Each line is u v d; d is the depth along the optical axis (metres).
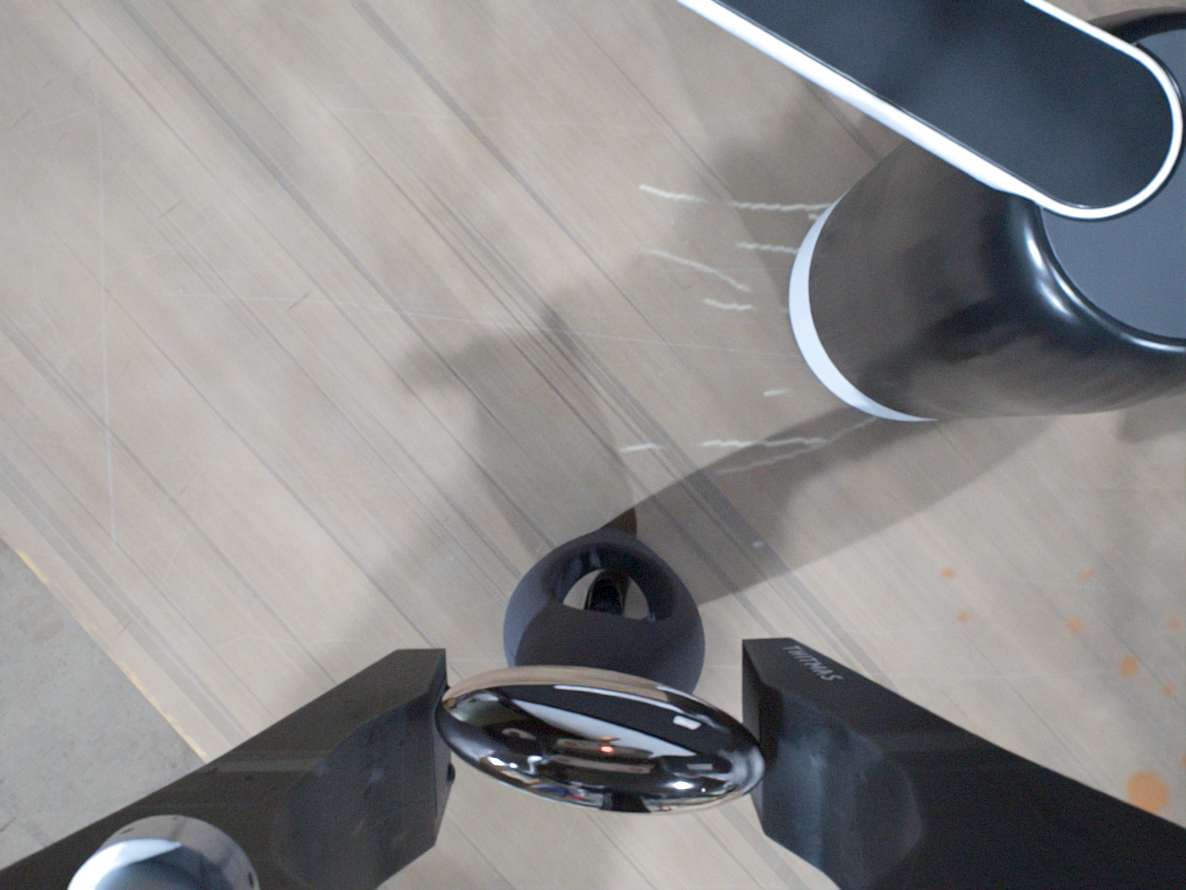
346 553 0.285
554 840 0.286
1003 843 0.099
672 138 0.281
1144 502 0.280
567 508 0.284
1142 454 0.280
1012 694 0.282
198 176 0.284
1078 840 0.099
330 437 0.285
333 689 0.147
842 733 0.130
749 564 0.283
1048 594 0.281
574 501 0.284
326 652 0.286
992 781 0.112
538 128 0.281
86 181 0.285
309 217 0.283
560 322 0.283
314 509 0.285
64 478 0.287
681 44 0.280
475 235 0.282
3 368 0.286
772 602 0.283
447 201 0.282
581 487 0.283
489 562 0.284
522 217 0.282
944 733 0.126
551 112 0.281
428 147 0.282
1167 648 0.281
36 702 1.154
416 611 0.285
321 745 0.128
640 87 0.281
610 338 0.282
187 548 0.286
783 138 0.280
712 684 0.284
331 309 0.284
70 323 0.286
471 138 0.282
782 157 0.280
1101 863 0.095
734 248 0.281
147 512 0.286
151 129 0.284
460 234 0.283
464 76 0.282
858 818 0.128
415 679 0.151
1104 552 0.281
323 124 0.283
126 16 0.283
